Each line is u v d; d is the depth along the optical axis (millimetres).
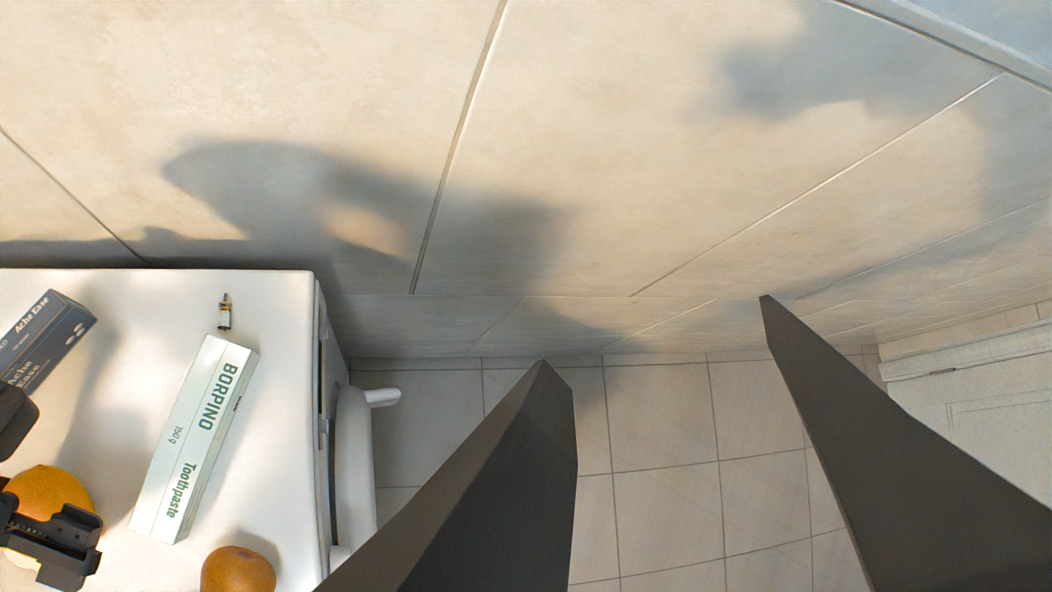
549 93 311
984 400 1300
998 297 1034
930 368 1489
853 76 290
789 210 509
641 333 1148
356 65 271
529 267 650
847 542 1472
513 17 244
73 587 258
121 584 350
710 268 695
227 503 399
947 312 1179
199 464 370
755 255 649
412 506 74
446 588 64
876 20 238
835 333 1364
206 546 382
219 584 331
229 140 327
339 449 620
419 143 359
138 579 356
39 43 205
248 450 417
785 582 1383
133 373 406
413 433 1263
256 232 486
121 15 200
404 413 1271
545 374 97
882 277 789
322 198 430
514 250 588
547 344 1216
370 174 397
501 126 345
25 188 339
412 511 73
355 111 314
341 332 971
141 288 428
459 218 493
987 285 898
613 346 1303
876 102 317
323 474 491
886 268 736
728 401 1500
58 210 385
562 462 91
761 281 775
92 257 503
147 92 261
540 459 87
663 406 1445
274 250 537
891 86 297
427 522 69
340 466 603
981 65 265
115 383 399
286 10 221
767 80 300
